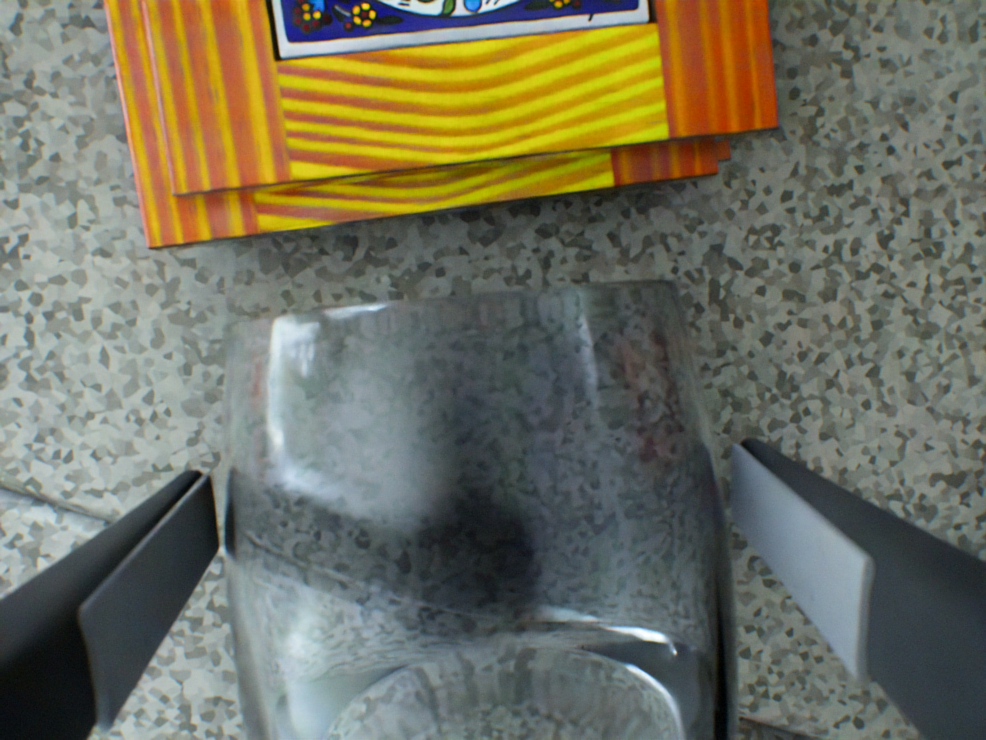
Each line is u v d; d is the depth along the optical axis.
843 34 0.175
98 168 0.165
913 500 0.185
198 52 0.138
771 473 0.108
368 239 0.170
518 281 0.174
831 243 0.179
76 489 0.169
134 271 0.167
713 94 0.146
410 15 0.141
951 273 0.181
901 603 0.077
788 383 0.180
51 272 0.166
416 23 0.141
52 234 0.165
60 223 0.165
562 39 0.143
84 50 0.163
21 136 0.163
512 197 0.153
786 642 0.185
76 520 0.171
